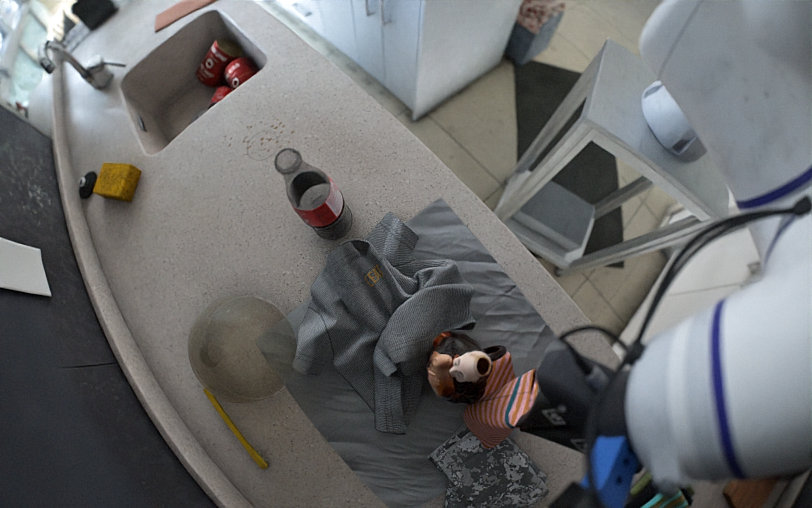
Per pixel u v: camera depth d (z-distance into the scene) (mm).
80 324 337
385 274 424
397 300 424
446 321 430
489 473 366
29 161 367
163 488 271
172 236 466
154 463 292
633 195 993
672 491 85
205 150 505
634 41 1775
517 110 1559
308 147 504
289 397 412
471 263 459
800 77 74
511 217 1246
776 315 68
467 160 1486
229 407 404
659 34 137
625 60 583
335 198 356
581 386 173
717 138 136
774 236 108
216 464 379
